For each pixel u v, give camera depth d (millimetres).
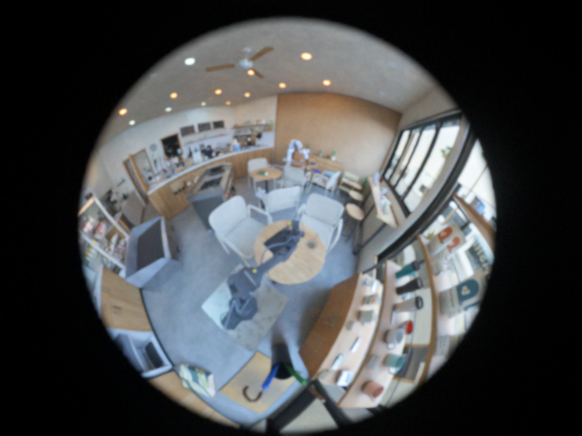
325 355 378
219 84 894
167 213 1643
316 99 1771
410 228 672
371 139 1815
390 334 202
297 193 1576
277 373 359
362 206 2635
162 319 517
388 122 1210
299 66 606
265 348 705
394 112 914
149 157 1417
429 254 225
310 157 3118
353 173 2766
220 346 609
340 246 1775
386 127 1336
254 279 357
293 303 1124
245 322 485
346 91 1129
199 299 941
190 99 1010
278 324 930
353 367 252
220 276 1229
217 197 1267
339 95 1396
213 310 490
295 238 566
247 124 3210
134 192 1314
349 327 483
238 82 1037
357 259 1607
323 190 3136
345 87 977
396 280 437
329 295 1205
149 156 1398
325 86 1186
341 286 1007
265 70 731
